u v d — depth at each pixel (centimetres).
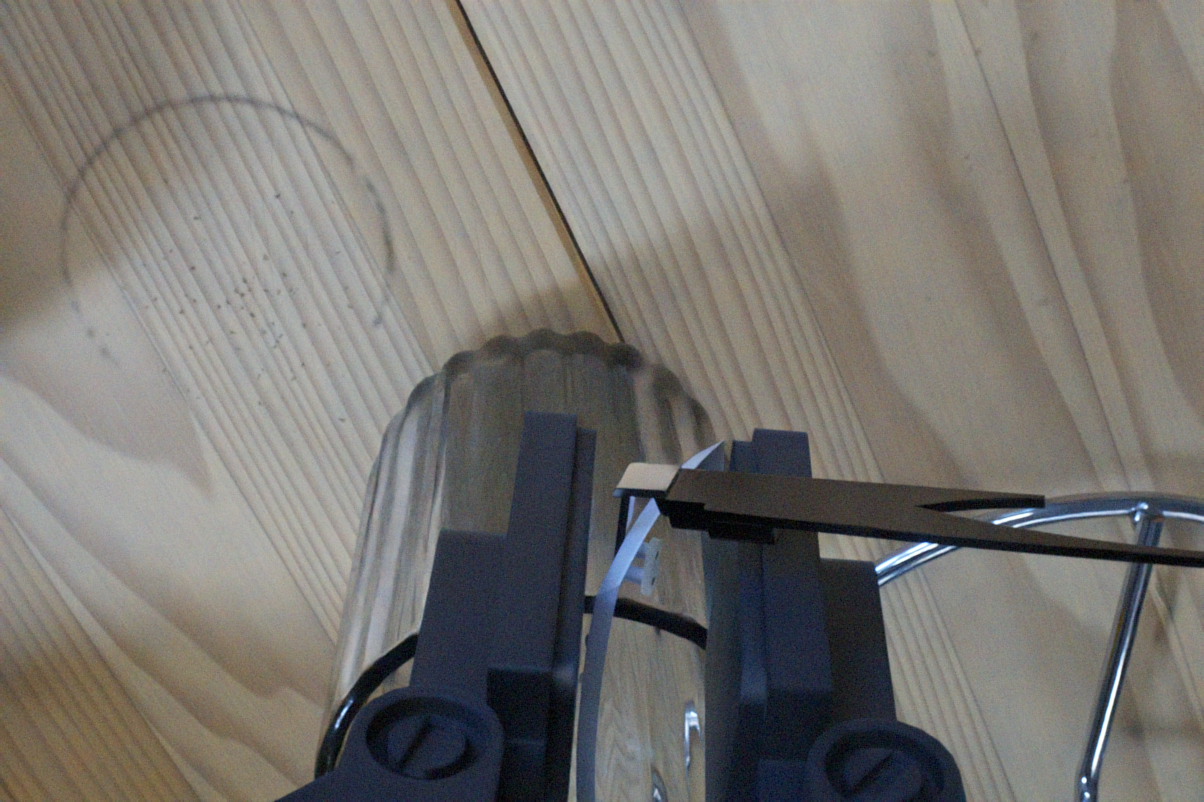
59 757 33.9
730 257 30.2
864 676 14.8
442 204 29.6
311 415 31.1
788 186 29.7
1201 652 34.1
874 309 30.7
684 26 28.5
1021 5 28.6
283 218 29.6
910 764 13.4
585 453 16.3
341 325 30.4
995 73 29.1
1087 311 30.9
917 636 33.6
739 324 30.7
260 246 29.8
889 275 30.5
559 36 28.5
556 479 15.7
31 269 29.8
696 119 29.2
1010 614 33.5
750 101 29.1
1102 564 33.1
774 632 14.0
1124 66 29.1
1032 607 33.4
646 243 30.1
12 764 34.0
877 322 30.8
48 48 28.2
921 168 29.7
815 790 12.9
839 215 30.0
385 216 29.7
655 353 30.9
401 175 29.4
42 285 29.9
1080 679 34.2
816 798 12.8
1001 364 31.3
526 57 28.7
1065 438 31.9
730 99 29.1
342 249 29.9
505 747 13.9
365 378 30.9
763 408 31.4
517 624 14.0
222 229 29.6
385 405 31.1
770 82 29.0
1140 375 31.5
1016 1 28.6
